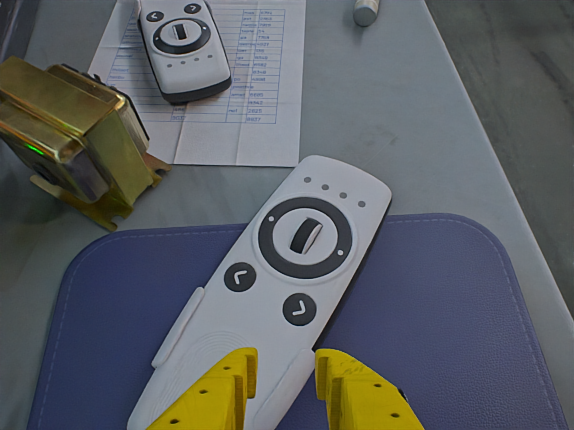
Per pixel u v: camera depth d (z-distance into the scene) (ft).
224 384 0.304
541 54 5.291
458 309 0.602
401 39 0.916
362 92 0.838
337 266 0.561
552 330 0.597
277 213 0.604
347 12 0.967
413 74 0.861
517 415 0.532
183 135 0.787
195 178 0.740
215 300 0.545
